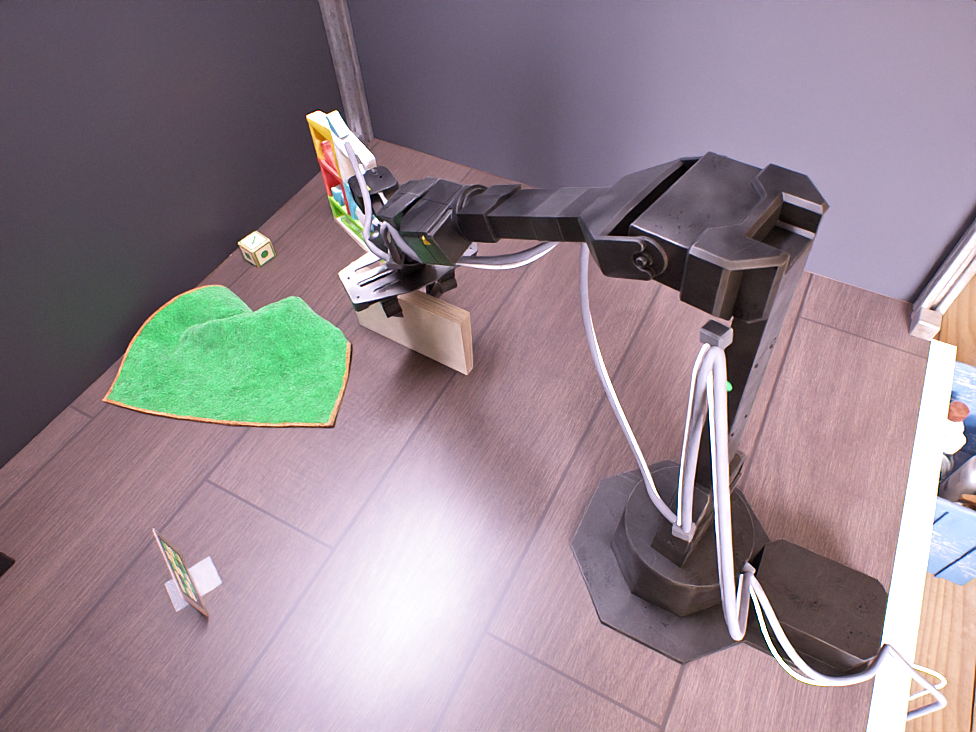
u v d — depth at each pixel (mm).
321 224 1035
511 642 653
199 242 933
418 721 613
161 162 830
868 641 594
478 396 831
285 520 736
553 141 991
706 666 635
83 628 671
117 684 638
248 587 692
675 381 837
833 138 793
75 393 839
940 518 1283
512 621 665
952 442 1376
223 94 878
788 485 747
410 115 1090
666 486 660
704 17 762
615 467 766
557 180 1043
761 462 765
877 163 790
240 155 943
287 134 1013
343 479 765
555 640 653
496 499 745
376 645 654
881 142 770
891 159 779
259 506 747
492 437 794
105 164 763
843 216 859
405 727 610
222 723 616
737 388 437
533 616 667
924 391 822
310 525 732
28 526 740
